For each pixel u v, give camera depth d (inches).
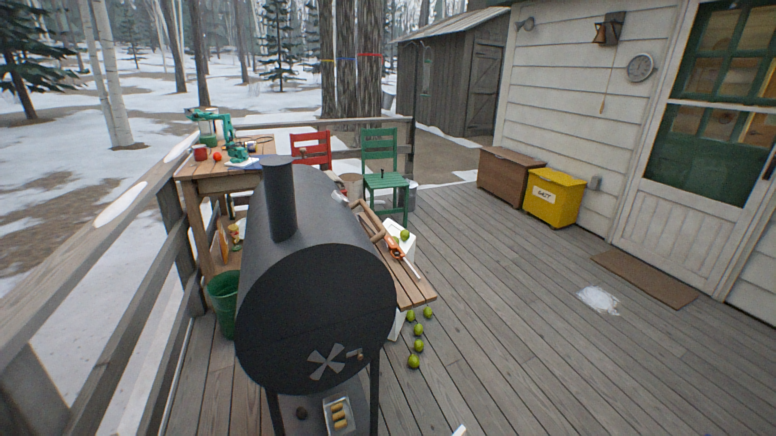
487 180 150.46
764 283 70.38
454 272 90.39
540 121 133.25
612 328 69.94
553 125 126.90
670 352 63.38
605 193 108.70
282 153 203.28
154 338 63.16
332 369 30.93
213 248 77.79
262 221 32.02
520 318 73.13
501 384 56.79
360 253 27.25
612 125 103.37
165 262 48.93
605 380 57.26
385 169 182.77
